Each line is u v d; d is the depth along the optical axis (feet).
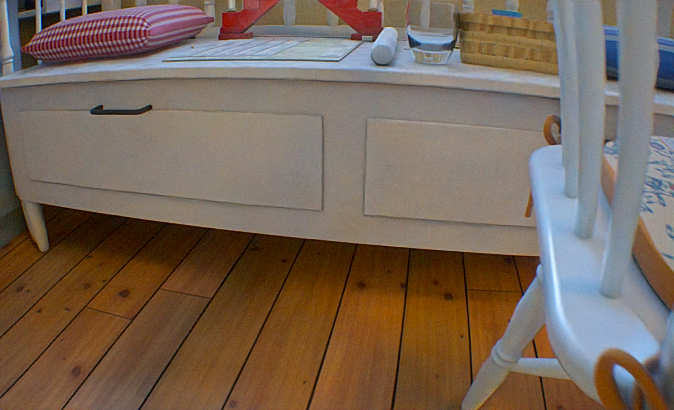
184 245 3.756
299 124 2.610
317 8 4.542
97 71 2.637
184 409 2.158
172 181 2.897
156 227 4.028
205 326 2.824
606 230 0.897
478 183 2.540
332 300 3.122
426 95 2.443
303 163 2.689
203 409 2.174
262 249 3.733
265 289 3.228
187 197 2.918
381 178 2.635
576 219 0.880
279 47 3.082
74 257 3.474
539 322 1.671
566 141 1.032
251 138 2.692
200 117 2.703
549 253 0.835
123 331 2.708
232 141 2.721
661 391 0.433
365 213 2.729
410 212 2.676
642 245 0.738
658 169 1.053
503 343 1.835
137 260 3.506
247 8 3.756
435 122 2.486
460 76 2.280
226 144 2.735
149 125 2.786
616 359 0.453
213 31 4.326
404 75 2.331
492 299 3.084
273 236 3.932
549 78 2.377
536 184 1.160
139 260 3.508
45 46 2.970
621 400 0.464
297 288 3.248
